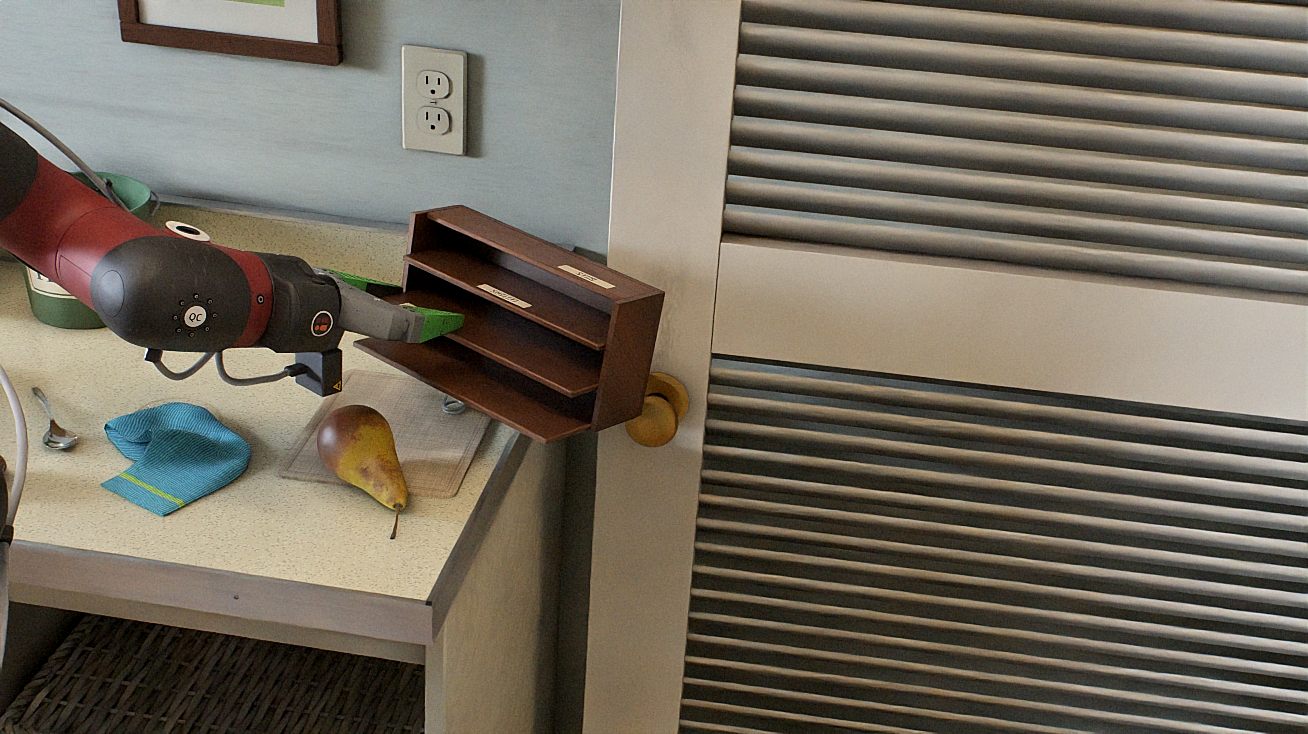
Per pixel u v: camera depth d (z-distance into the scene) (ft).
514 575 5.479
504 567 5.293
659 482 5.603
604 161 5.646
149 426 5.070
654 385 5.413
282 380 5.461
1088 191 4.956
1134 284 5.081
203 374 5.464
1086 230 5.042
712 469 6.119
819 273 5.180
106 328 5.723
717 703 6.008
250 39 5.607
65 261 4.420
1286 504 5.433
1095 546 5.501
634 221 5.184
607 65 5.492
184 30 5.636
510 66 5.552
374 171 5.811
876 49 4.864
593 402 5.006
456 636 4.729
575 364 4.914
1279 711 6.167
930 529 5.579
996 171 5.054
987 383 5.272
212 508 4.737
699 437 5.503
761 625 5.832
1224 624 6.042
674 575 5.766
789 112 5.021
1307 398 5.148
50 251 4.457
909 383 5.824
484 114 5.645
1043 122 4.880
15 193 4.305
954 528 5.543
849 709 6.501
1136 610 5.692
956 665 6.322
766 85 5.023
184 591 4.490
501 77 5.575
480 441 5.162
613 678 6.004
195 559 4.503
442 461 5.035
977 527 6.037
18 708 5.478
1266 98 4.828
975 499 5.987
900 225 5.568
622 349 4.802
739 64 4.925
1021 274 5.097
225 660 5.797
